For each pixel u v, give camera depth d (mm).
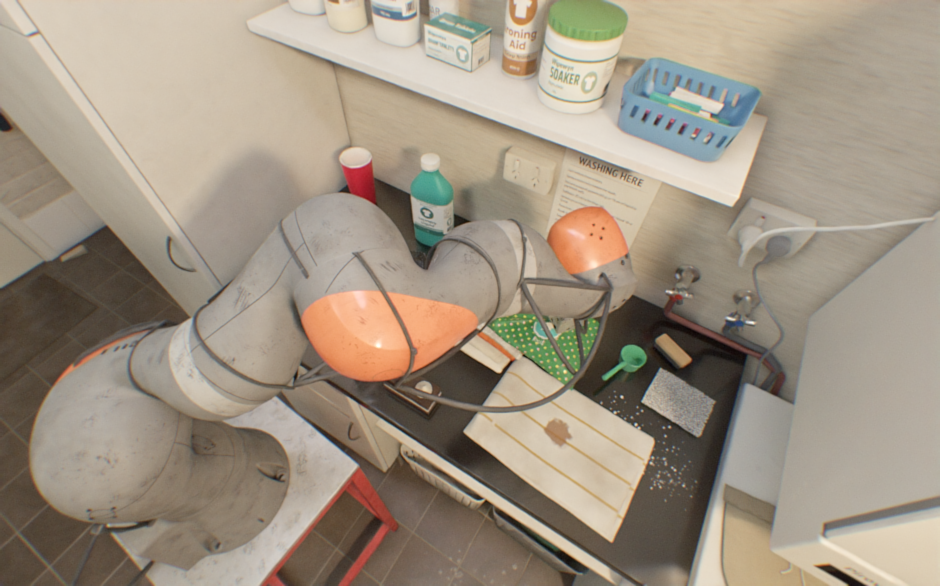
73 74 694
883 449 528
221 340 471
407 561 1542
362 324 412
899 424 523
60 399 534
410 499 1661
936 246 619
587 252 650
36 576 1492
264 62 967
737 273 930
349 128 1288
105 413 529
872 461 535
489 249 528
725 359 1027
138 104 791
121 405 541
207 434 731
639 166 630
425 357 459
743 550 832
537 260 564
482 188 1164
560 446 893
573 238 653
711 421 937
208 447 703
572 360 968
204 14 820
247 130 1005
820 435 662
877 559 523
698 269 976
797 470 674
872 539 501
